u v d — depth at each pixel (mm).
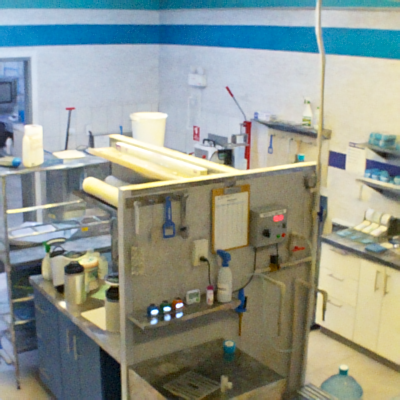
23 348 4395
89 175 6904
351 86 5358
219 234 3172
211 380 2938
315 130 5555
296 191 3431
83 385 3671
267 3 6063
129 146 3957
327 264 5082
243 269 3343
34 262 4302
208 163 3410
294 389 3706
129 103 7709
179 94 7528
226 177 3141
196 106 7278
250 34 6337
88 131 7446
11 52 6744
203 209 3108
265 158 6419
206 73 7034
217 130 7014
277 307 3552
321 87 3325
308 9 5577
